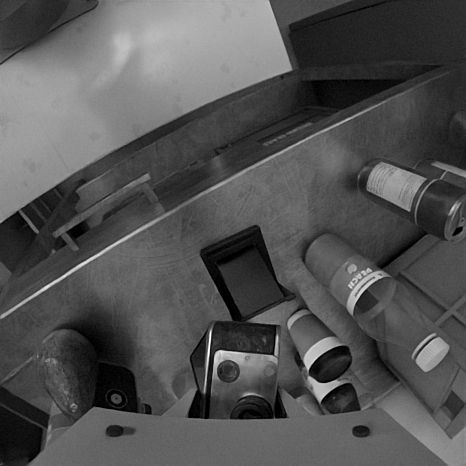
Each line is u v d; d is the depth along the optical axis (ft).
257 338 0.511
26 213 2.269
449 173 1.027
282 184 1.026
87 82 0.715
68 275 0.900
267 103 3.100
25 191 0.779
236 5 0.745
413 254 1.392
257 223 1.065
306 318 1.290
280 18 3.155
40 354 0.817
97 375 0.904
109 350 1.103
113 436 0.236
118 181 2.940
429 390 1.329
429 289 1.216
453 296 1.121
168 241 0.976
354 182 1.135
